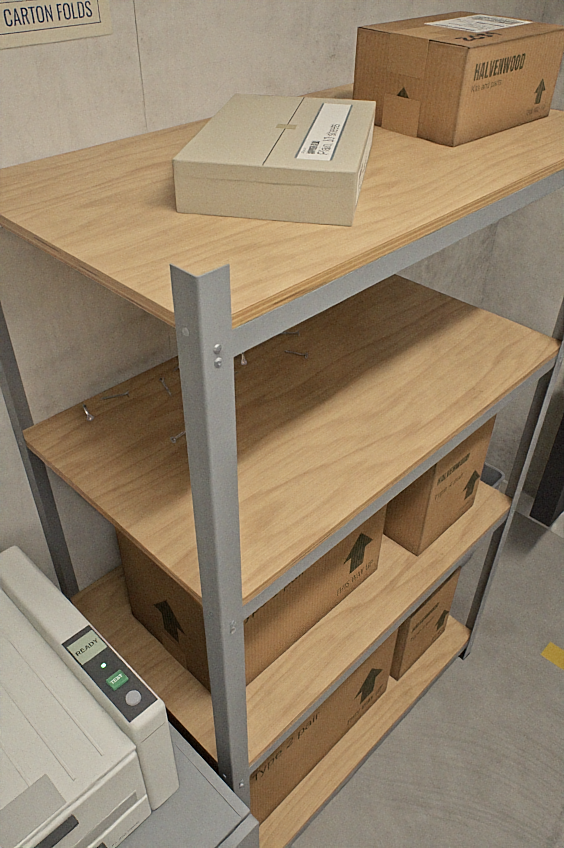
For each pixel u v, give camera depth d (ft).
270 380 3.994
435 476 4.321
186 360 2.004
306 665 4.117
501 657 6.470
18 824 2.501
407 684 5.884
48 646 3.089
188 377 2.040
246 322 2.033
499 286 6.866
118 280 2.118
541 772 5.638
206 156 2.456
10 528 3.879
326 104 3.041
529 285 6.628
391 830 5.280
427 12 4.473
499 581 7.174
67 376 3.689
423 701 6.114
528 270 6.566
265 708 3.900
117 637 4.253
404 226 2.476
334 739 5.364
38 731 2.775
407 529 4.725
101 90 3.106
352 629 4.319
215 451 2.176
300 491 3.272
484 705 6.091
